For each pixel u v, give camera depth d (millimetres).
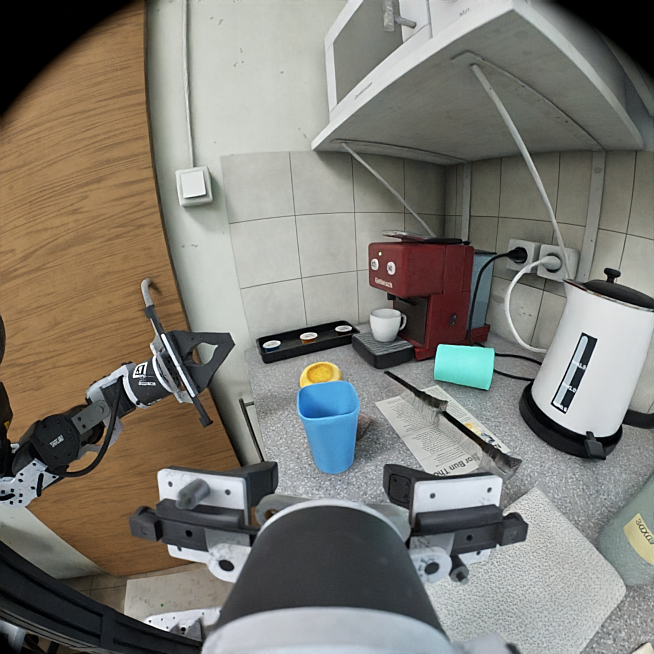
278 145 443
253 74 339
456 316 499
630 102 165
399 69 184
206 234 480
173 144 360
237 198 468
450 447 329
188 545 91
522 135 299
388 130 361
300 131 441
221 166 423
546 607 135
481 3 94
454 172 578
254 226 511
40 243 299
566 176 334
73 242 335
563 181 344
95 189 312
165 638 291
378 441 351
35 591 123
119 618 219
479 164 500
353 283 671
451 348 433
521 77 149
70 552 663
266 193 486
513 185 447
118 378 276
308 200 527
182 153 377
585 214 333
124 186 337
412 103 253
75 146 252
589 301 238
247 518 104
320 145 435
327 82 372
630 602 118
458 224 639
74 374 440
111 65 199
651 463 236
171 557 842
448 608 154
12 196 226
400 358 511
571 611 124
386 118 309
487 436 338
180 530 89
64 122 216
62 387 436
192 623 404
